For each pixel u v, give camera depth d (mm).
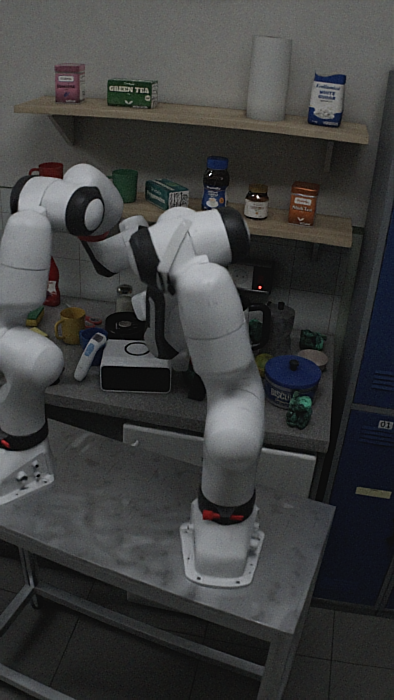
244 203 2005
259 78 1653
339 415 1879
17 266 1232
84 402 1747
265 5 1692
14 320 1329
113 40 1824
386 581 2087
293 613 1187
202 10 1732
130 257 1088
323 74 1688
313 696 1911
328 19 1678
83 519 1375
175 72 1840
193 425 1709
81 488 1461
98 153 2016
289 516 1424
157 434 1750
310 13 1679
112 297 2264
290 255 2053
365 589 2126
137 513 1404
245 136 1897
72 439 1617
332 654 2058
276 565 1294
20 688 1753
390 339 1642
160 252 1062
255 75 1658
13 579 2255
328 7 1661
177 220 1081
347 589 2142
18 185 1300
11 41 1878
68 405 1764
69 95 1788
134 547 1315
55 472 1502
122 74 1872
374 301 1603
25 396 1329
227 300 1042
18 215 1227
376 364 1687
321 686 1945
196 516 1293
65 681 1906
